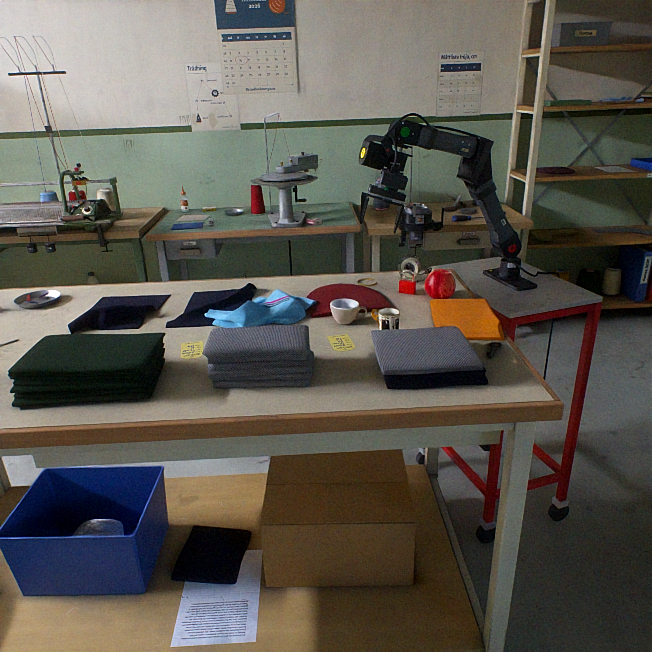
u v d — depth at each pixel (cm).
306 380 109.4
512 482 112.3
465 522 195.2
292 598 148.9
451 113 323.3
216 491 188.9
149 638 139.5
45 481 167.6
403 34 306.1
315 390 108.4
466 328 130.3
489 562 178.9
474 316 136.6
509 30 307.4
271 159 329.8
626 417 250.6
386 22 303.4
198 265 354.2
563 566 176.5
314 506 148.0
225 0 295.6
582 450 229.9
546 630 156.5
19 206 268.8
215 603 148.2
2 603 150.5
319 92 316.2
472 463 224.6
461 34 307.3
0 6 292.9
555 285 170.3
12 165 325.1
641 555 179.4
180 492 189.0
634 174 307.1
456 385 108.3
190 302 153.8
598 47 280.5
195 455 114.7
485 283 174.0
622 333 330.2
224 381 110.1
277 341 109.5
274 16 299.5
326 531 143.8
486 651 133.6
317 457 167.1
